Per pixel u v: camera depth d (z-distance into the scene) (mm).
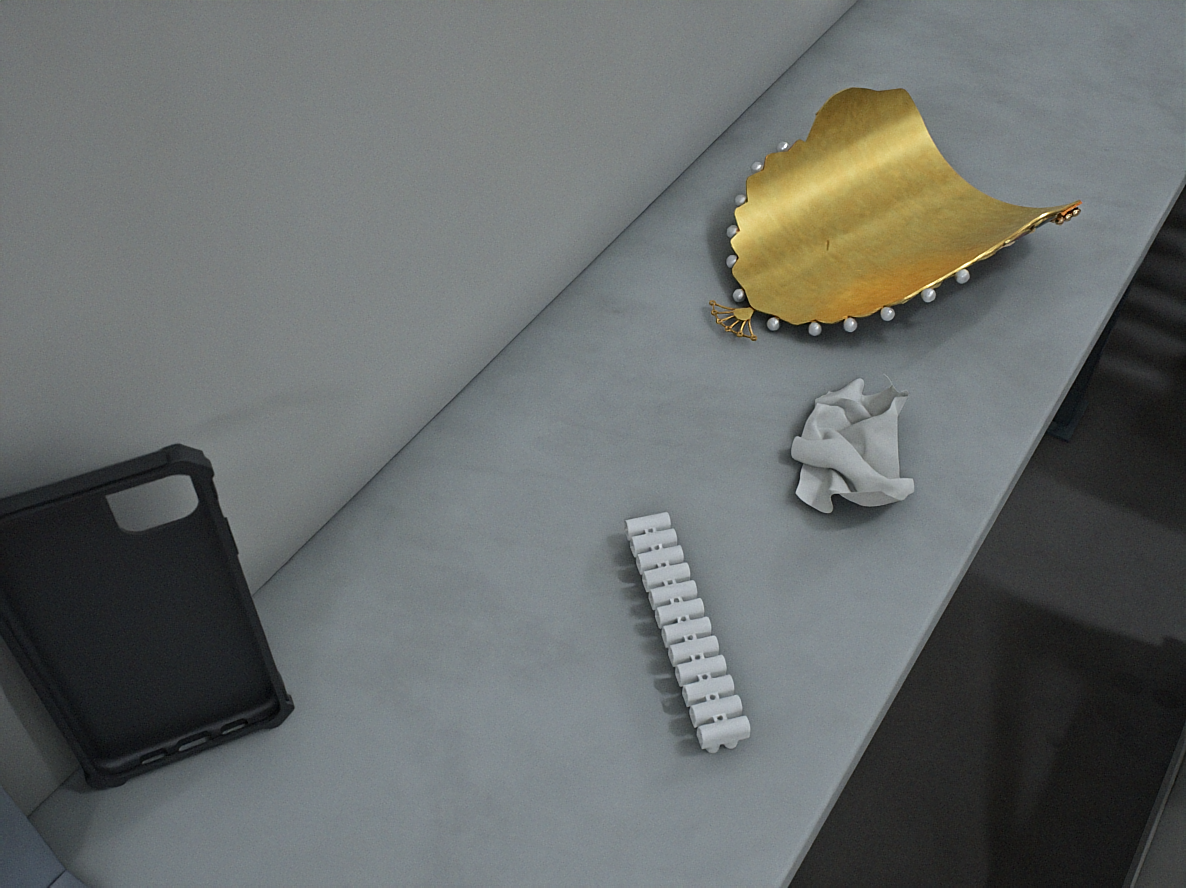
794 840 492
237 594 471
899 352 674
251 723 519
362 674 540
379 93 486
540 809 500
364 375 564
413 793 504
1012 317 693
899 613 563
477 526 594
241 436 505
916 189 753
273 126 443
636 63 659
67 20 353
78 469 434
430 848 489
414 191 535
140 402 446
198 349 460
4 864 444
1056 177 778
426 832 493
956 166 785
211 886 478
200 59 401
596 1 596
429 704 531
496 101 559
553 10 567
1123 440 1768
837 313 671
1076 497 1699
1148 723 1472
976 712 1480
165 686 489
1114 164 788
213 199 433
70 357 408
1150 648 1541
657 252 728
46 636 444
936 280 651
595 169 671
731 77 775
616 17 619
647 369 664
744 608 564
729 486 611
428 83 510
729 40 748
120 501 459
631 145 696
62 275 391
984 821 1390
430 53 503
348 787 505
